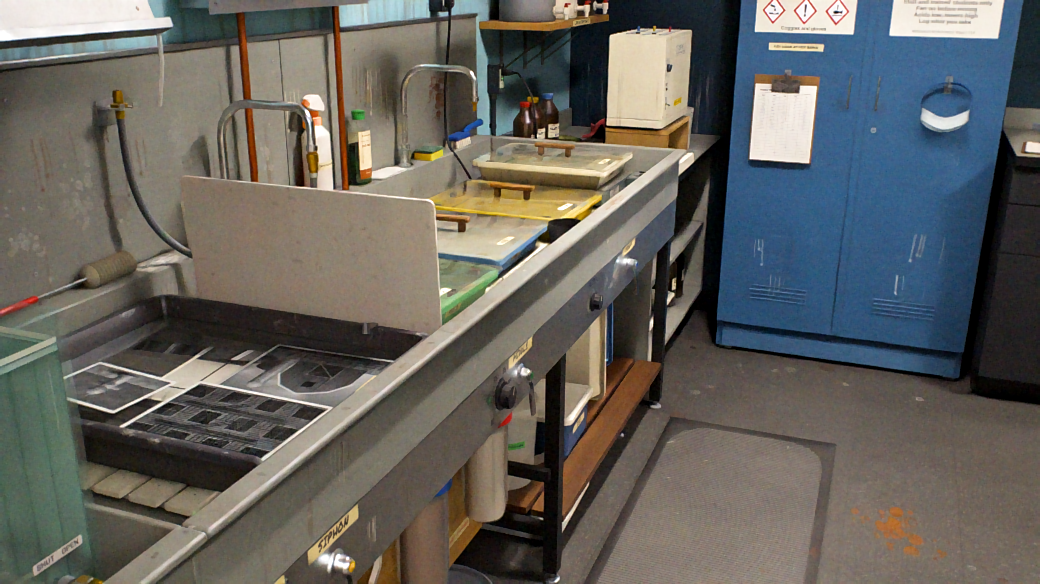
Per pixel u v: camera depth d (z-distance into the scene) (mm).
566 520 2604
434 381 1555
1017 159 3142
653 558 2526
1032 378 3352
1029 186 3173
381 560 1765
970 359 3704
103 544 1070
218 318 1781
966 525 2689
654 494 2831
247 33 2146
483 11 3314
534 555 2542
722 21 3947
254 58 2163
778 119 3515
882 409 3390
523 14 3241
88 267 1746
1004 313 3321
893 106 3381
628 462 3020
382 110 2729
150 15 1566
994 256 3374
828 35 3389
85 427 1313
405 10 2803
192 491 1314
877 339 3649
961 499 2820
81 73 1713
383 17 2691
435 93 3025
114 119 1796
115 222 1833
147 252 1923
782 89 3472
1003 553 2561
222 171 2054
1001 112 3261
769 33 3460
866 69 3373
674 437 3174
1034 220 3198
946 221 3431
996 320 3338
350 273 1723
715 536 2625
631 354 3430
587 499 2810
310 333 1713
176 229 1994
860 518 2720
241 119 2147
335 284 1745
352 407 1290
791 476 2935
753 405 3416
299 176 2386
